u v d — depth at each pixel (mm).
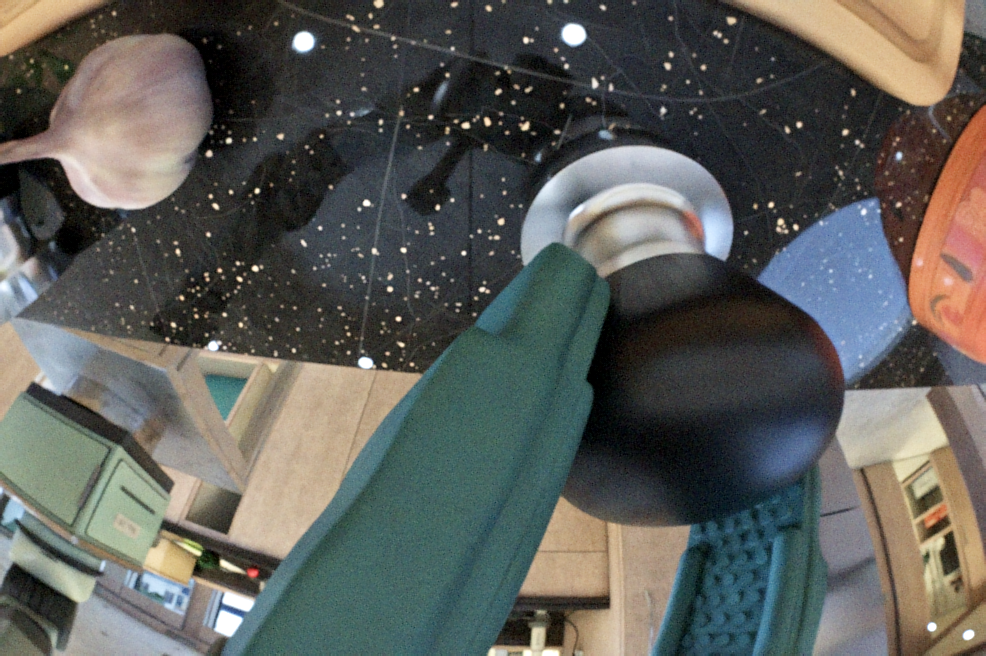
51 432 346
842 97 71
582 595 885
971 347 77
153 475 468
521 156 104
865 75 58
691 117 88
